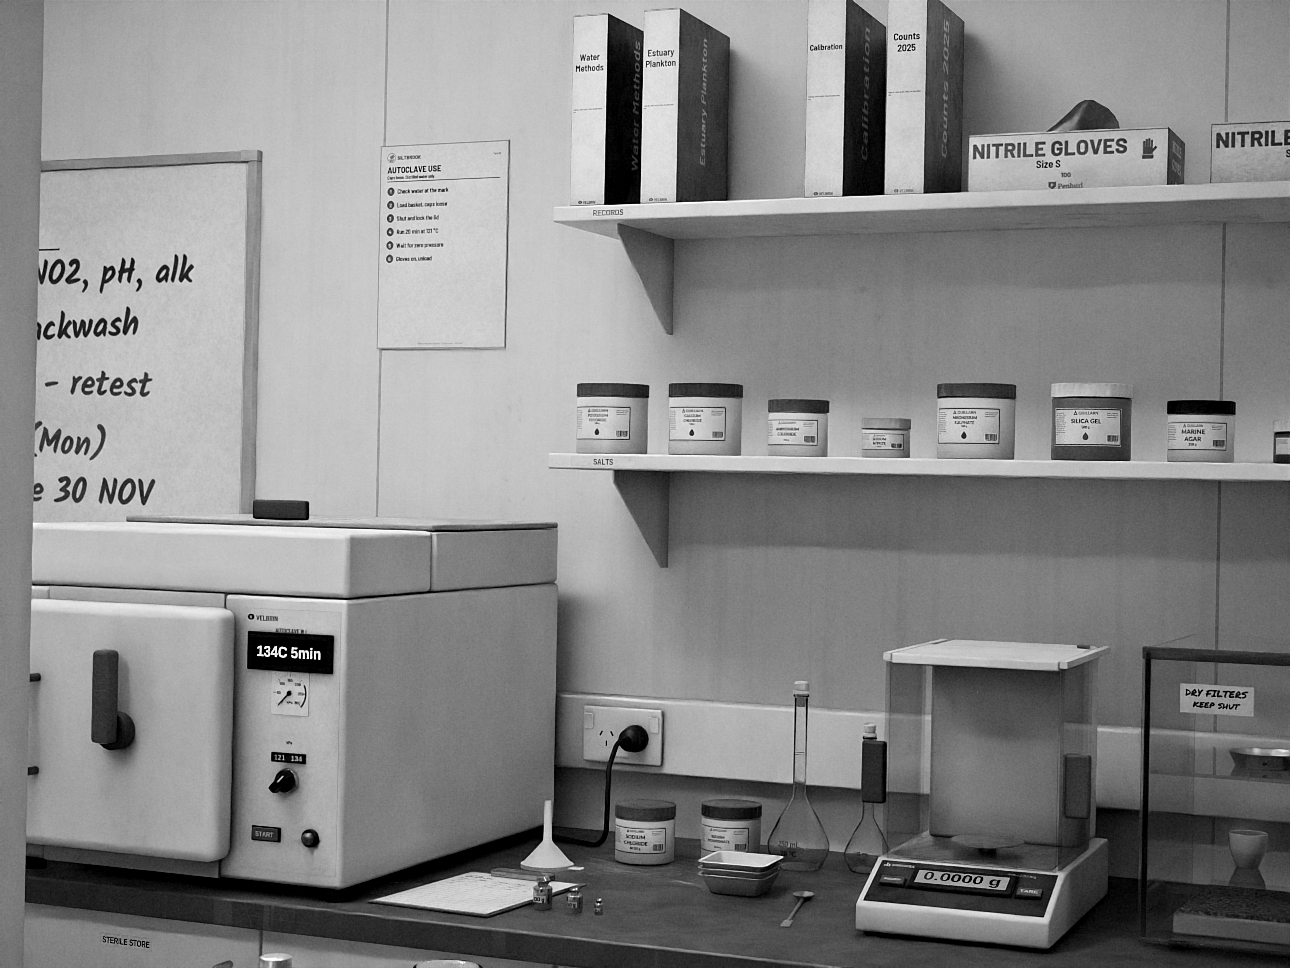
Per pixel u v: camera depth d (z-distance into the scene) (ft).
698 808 9.661
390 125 10.337
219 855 8.089
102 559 8.449
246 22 10.669
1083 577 8.992
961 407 8.516
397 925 7.792
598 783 9.857
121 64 10.964
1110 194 8.250
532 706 9.463
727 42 9.553
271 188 10.598
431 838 8.637
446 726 8.738
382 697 8.261
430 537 8.594
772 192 9.561
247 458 10.570
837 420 9.427
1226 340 8.775
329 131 10.471
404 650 8.412
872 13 9.390
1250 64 8.753
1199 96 8.831
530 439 10.018
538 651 9.509
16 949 1.785
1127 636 8.917
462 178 10.167
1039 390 9.076
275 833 8.099
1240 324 8.754
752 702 9.566
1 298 1.753
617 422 9.135
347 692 8.024
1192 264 8.833
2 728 1.759
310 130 10.514
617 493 9.839
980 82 9.195
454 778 8.808
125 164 10.882
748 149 9.609
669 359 9.746
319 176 10.490
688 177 9.130
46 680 8.345
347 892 8.238
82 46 11.062
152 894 8.215
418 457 10.251
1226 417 8.171
